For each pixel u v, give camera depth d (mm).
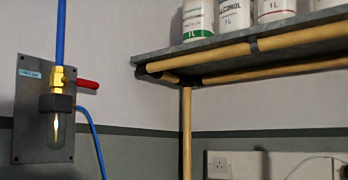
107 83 816
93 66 780
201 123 1035
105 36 819
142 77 932
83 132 744
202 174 1016
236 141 950
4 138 593
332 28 543
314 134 812
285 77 872
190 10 825
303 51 726
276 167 834
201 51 735
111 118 821
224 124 981
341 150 770
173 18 1083
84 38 762
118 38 858
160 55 772
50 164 669
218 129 993
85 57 761
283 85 874
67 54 719
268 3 679
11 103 608
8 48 608
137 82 912
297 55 758
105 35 819
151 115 957
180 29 1116
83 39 759
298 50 719
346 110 771
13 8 621
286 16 661
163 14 1036
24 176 621
